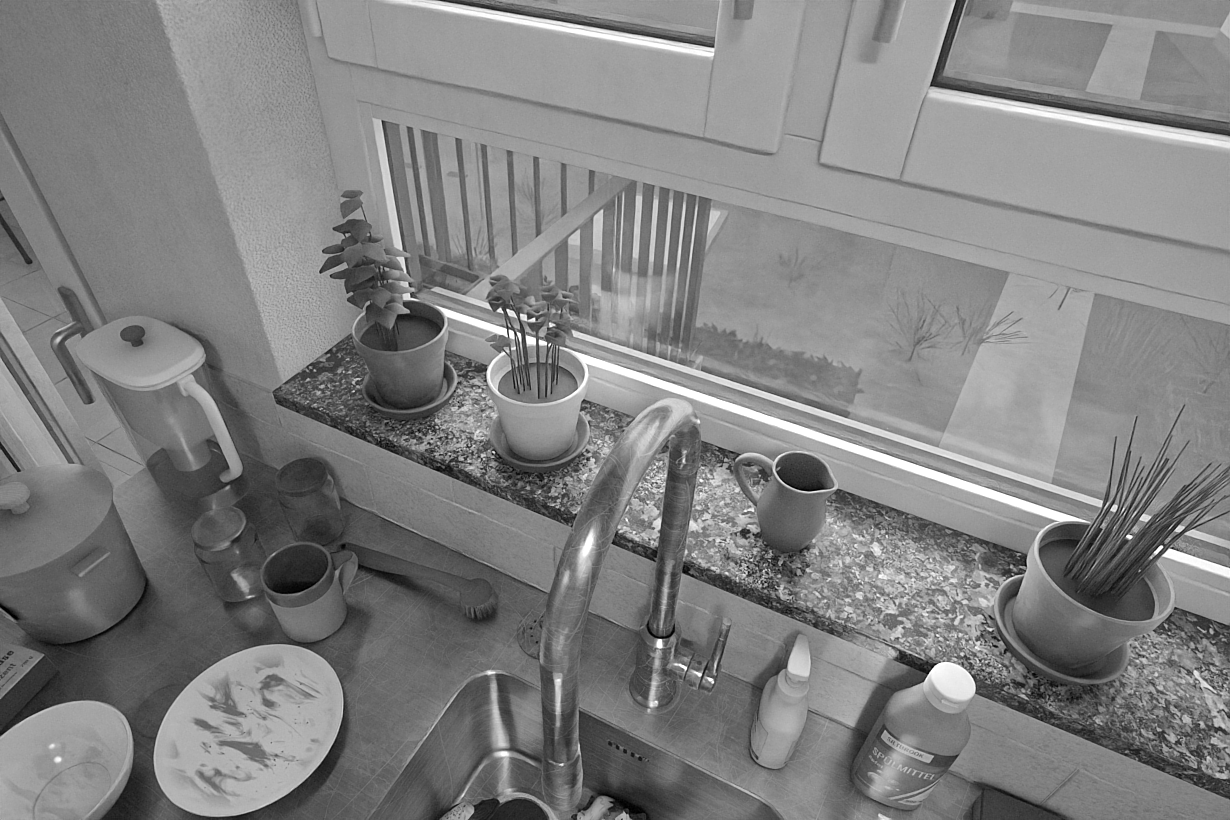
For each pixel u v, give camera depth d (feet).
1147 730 2.233
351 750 2.736
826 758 2.779
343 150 3.085
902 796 2.573
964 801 2.679
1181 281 1.994
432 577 3.188
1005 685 2.326
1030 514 2.644
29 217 3.502
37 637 2.976
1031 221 2.072
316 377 3.344
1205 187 1.798
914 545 2.739
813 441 2.892
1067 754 2.418
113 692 2.869
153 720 2.792
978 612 2.528
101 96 2.704
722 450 3.084
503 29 2.374
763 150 2.232
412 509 3.402
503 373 2.934
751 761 2.761
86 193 3.130
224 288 3.081
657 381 3.120
